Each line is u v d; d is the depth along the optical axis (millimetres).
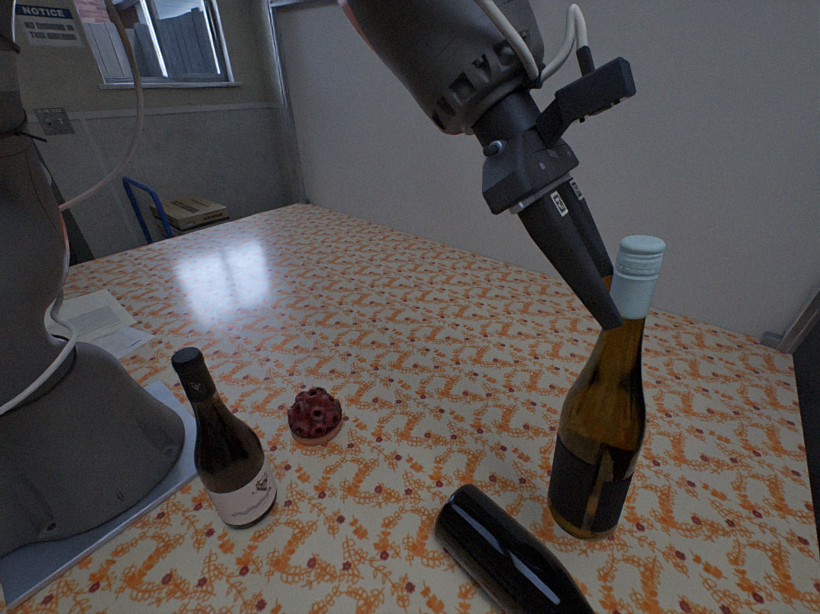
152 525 523
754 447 632
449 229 1352
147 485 546
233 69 2227
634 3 782
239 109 2334
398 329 927
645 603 445
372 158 1446
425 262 1259
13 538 478
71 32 1672
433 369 800
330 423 628
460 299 1051
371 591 456
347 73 1348
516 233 1186
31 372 406
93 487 496
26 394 402
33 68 1627
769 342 859
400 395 735
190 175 2256
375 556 489
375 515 535
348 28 1263
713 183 824
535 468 598
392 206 1487
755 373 789
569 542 503
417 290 1095
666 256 943
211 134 2263
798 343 825
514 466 601
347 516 533
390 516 533
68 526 491
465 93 258
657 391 744
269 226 1561
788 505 547
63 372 440
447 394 737
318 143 1612
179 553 492
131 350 855
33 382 411
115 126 1907
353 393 740
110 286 1117
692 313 960
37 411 429
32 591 449
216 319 965
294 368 803
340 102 1429
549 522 526
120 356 837
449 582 464
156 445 587
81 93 1769
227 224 1583
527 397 730
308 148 1669
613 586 460
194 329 927
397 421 680
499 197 246
